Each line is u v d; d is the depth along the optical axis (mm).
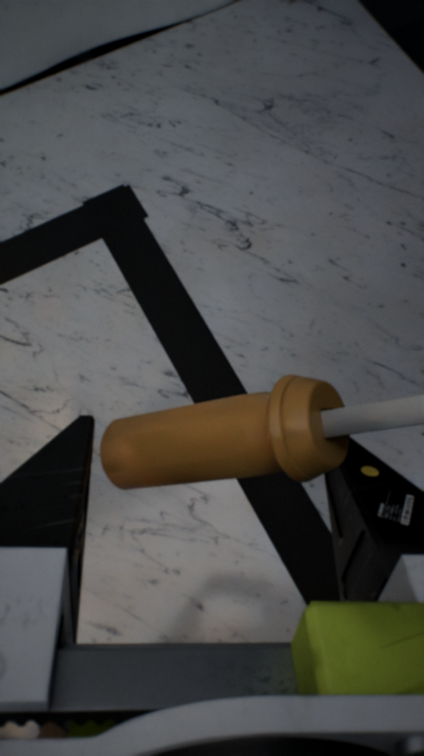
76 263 513
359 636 103
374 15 1435
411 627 105
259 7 618
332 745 93
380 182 536
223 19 614
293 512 432
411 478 440
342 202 529
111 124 567
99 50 942
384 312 489
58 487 149
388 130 556
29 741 99
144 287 502
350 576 159
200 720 92
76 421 177
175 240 519
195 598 413
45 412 465
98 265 512
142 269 509
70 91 583
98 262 513
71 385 473
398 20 1482
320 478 441
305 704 94
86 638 406
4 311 498
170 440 170
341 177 539
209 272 506
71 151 557
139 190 539
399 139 552
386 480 164
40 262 514
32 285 506
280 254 511
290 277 503
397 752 98
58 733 267
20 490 147
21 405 468
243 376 472
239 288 500
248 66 589
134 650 111
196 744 91
